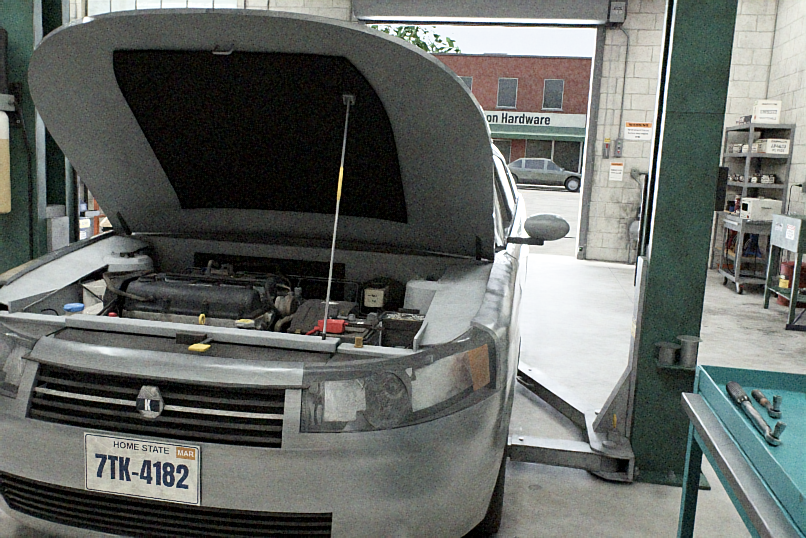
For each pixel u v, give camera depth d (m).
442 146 2.321
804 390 1.524
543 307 6.599
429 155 2.382
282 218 2.860
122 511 1.883
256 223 2.898
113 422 1.841
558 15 9.288
